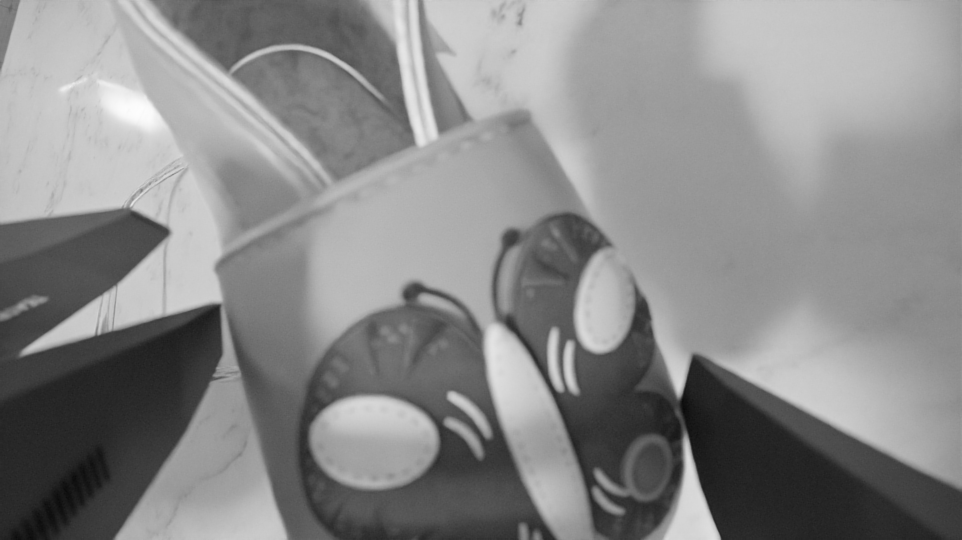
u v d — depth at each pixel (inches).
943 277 7.17
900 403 7.27
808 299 7.87
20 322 4.53
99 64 17.82
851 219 7.70
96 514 3.05
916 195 7.37
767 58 8.38
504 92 10.53
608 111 9.52
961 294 7.07
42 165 19.09
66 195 18.14
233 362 13.57
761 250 8.21
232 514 13.15
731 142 8.53
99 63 17.82
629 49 9.43
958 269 7.10
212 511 13.49
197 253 14.60
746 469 3.32
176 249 15.05
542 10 10.29
